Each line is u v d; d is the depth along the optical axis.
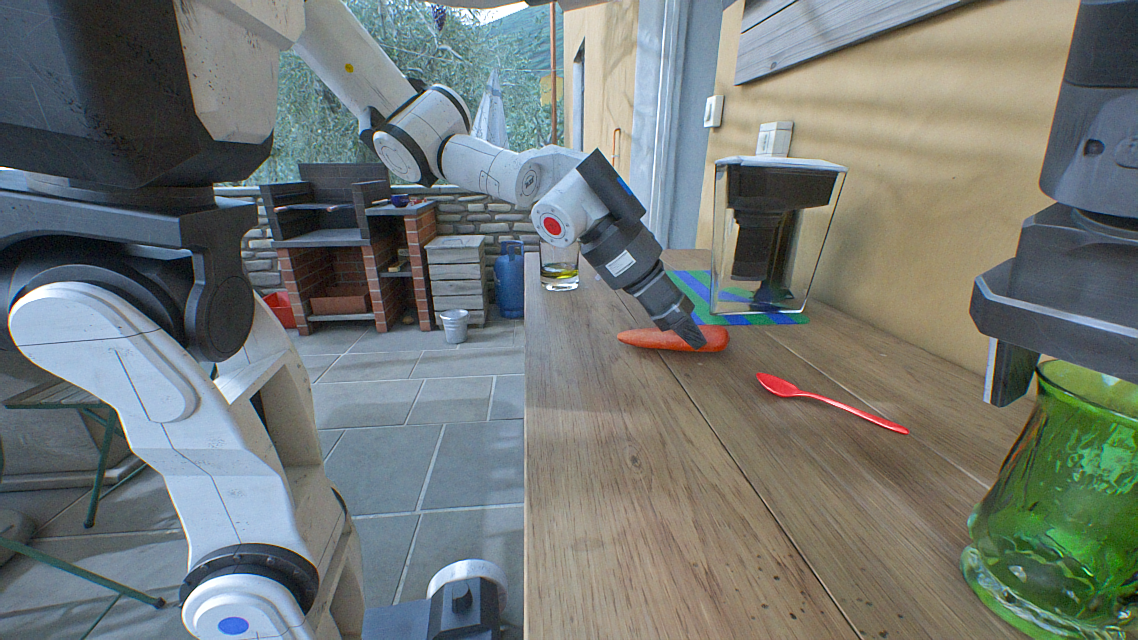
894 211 0.648
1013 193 0.490
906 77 0.620
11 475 1.489
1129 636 0.236
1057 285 0.178
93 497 1.276
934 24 0.575
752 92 1.038
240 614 0.449
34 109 0.263
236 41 0.333
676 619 0.246
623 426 0.426
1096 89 0.136
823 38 0.757
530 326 0.689
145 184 0.311
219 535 0.461
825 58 0.783
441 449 1.693
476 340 2.736
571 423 0.432
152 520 1.360
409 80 0.573
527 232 3.273
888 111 0.652
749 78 1.008
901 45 0.626
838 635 0.237
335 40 0.506
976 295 0.216
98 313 0.326
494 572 0.999
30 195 0.309
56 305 0.319
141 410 0.360
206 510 0.446
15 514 1.314
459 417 1.905
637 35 2.053
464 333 2.693
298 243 2.568
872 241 0.692
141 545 1.270
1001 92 0.498
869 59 0.684
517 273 2.973
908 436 0.408
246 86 0.355
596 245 0.504
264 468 0.432
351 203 2.754
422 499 1.443
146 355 0.345
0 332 0.344
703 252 1.252
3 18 0.239
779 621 0.244
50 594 1.127
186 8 0.283
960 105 0.545
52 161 0.287
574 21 4.330
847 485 0.347
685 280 0.945
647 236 0.514
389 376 2.275
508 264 2.952
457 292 2.808
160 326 0.365
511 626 1.042
